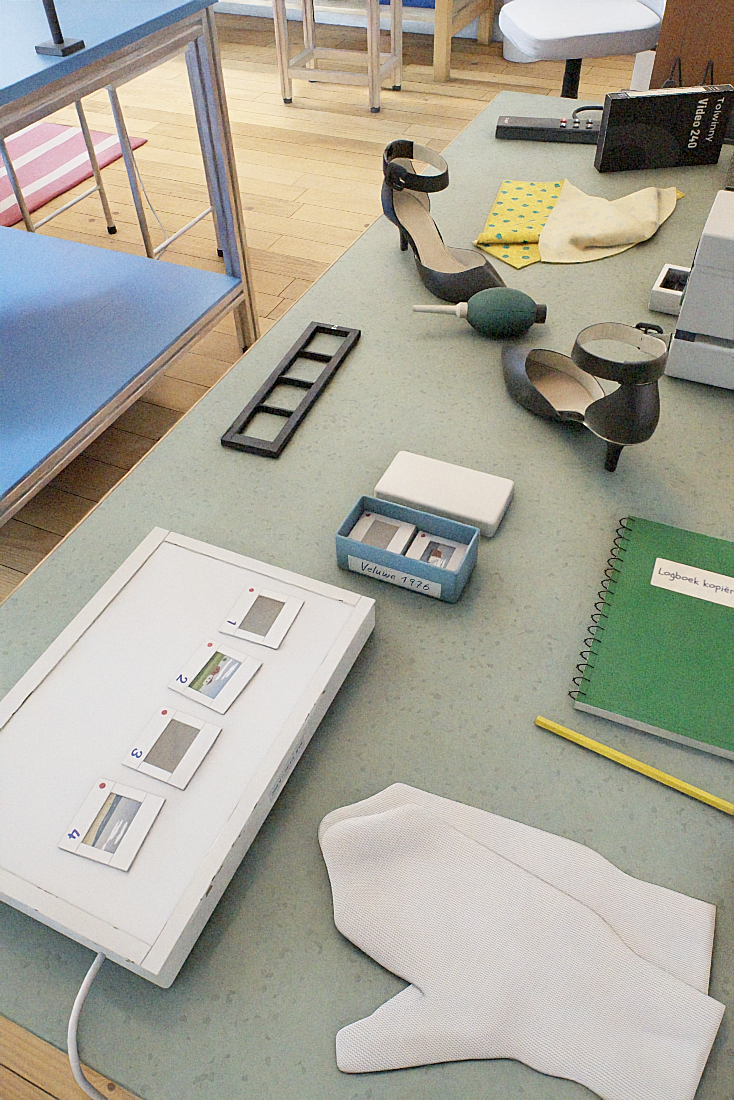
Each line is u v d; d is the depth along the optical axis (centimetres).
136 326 193.9
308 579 65.9
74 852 50.9
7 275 212.6
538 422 84.7
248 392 89.6
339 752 59.2
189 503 77.7
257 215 285.5
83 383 178.5
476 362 92.4
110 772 54.9
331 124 342.2
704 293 81.1
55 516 184.1
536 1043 46.0
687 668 62.1
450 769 58.1
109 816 52.6
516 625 66.7
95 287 207.1
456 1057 45.7
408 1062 45.5
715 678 61.5
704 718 59.1
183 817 52.5
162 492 78.9
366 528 71.4
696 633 64.3
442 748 59.2
